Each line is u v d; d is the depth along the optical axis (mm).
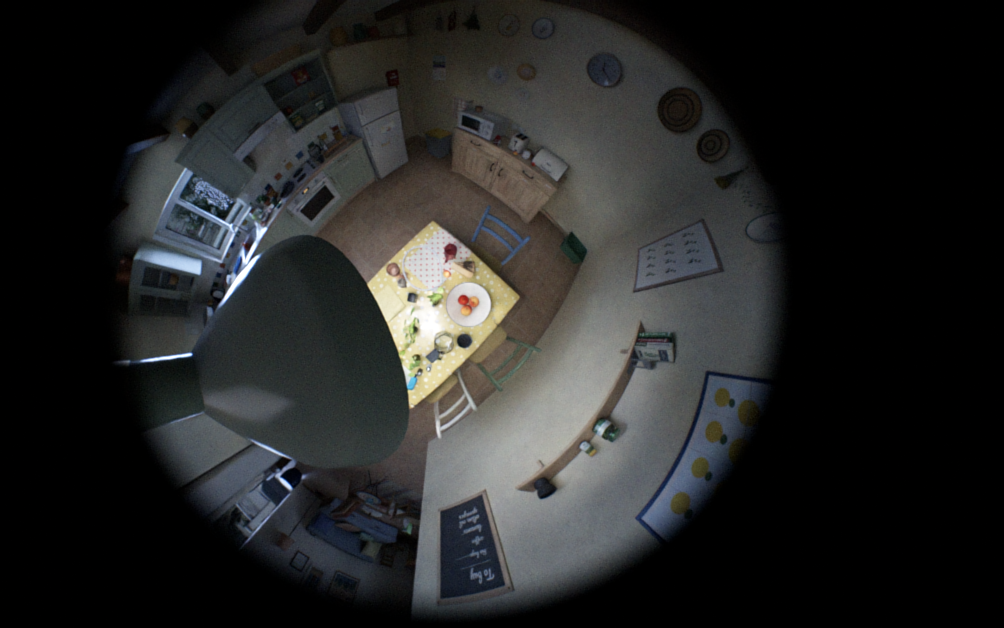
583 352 924
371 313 138
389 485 1112
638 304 604
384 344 133
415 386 983
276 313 79
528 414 890
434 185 2168
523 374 1438
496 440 848
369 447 86
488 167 1729
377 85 949
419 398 964
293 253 118
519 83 661
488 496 338
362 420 89
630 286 769
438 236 1193
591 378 663
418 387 982
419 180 2185
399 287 1116
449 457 932
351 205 2084
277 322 76
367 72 672
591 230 1590
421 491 1114
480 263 1165
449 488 523
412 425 1517
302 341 84
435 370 1013
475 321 1021
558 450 405
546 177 1289
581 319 1238
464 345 1001
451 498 413
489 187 2028
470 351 1046
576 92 412
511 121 1200
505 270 1945
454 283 1132
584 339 1017
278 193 1123
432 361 1012
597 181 1036
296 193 1144
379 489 1045
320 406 72
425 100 1467
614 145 564
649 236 667
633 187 682
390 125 1376
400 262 1150
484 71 687
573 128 769
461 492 447
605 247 1467
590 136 699
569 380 842
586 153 893
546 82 498
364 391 101
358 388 98
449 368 1019
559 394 815
